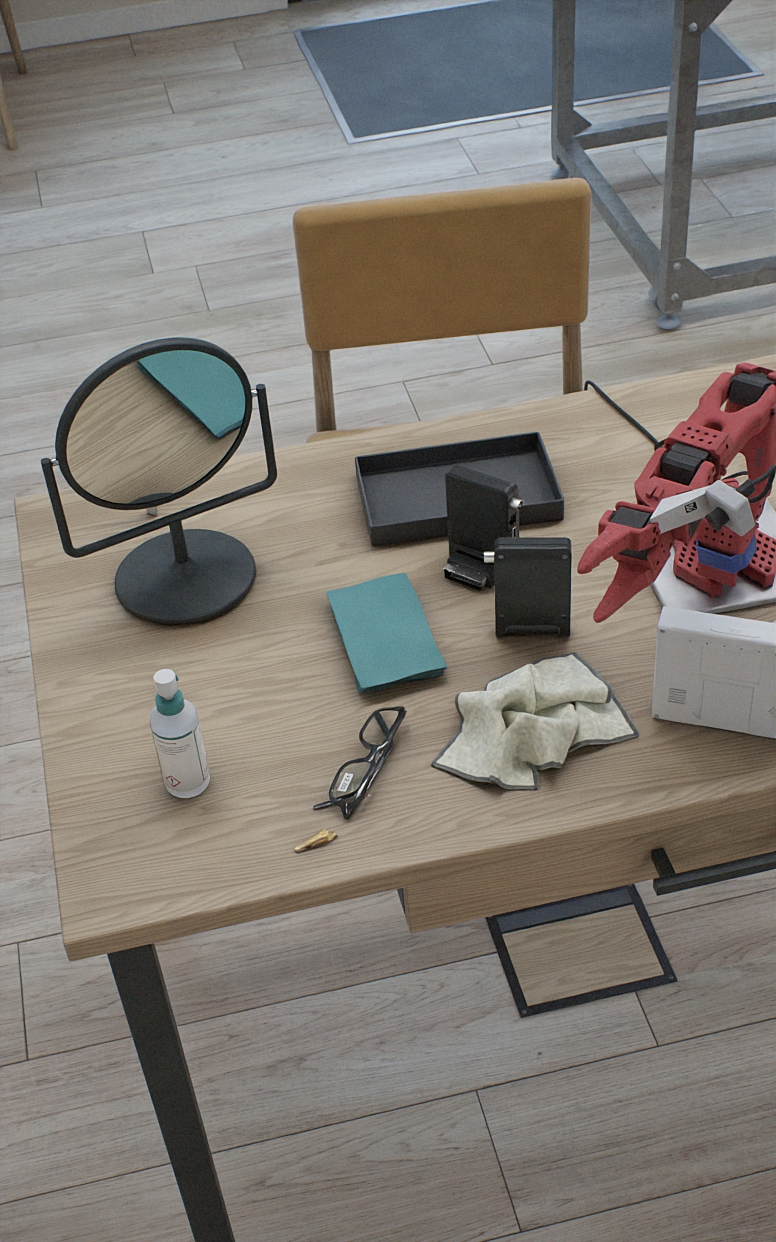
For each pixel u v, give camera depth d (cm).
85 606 170.3
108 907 141.0
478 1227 196.5
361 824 146.0
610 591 137.7
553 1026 216.4
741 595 163.5
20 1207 202.3
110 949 140.3
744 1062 210.6
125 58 455.6
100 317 355.4
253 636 165.2
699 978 220.4
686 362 327.9
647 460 182.3
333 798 146.9
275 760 152.4
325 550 174.5
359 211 215.0
